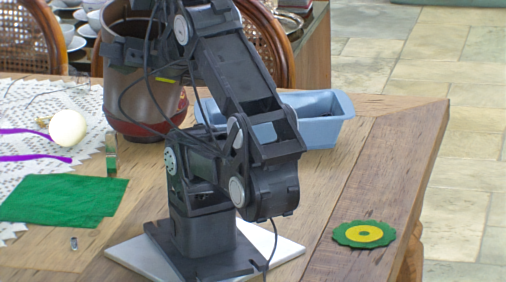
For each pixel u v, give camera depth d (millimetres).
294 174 1709
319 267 1932
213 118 2403
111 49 1959
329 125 2312
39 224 2098
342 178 2224
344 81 4943
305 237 2025
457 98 4740
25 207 2142
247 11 2729
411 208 2108
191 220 1906
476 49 5236
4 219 2108
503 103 4679
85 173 2279
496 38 5354
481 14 5660
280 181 1698
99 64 2812
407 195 2152
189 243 1922
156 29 2146
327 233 2034
